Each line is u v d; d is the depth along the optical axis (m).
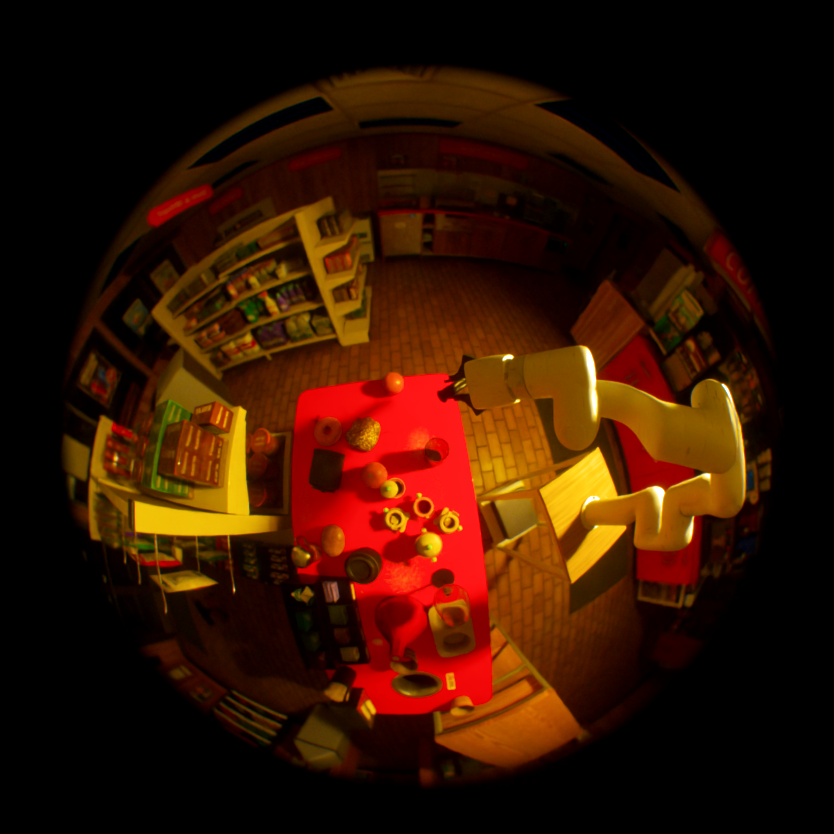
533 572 1.176
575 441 0.242
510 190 1.696
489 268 2.661
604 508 0.443
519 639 0.933
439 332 1.987
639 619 0.694
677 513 0.168
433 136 0.827
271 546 0.624
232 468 0.382
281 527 0.523
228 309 1.132
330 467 0.526
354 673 0.316
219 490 0.347
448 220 1.994
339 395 0.708
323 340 1.842
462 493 0.593
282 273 1.083
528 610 1.045
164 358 1.426
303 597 0.375
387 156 1.156
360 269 1.631
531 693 0.228
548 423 1.631
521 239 2.205
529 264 2.665
